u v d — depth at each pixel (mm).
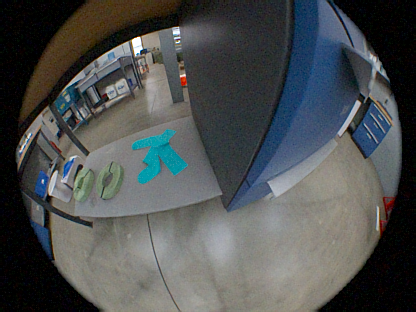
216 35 95
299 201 474
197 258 353
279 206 482
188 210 514
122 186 422
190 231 444
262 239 387
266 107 78
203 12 84
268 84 66
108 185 390
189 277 279
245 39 61
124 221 445
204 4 67
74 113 1329
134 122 1062
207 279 273
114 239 354
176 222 473
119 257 284
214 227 455
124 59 1066
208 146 422
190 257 356
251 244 380
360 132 523
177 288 225
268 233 401
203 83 235
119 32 182
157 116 1078
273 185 177
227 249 378
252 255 341
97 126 1189
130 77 1657
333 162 587
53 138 920
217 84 159
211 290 225
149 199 391
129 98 1670
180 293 203
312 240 295
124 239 372
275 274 235
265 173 127
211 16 76
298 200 479
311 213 405
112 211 336
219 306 141
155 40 6549
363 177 356
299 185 536
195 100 422
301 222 392
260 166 117
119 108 1438
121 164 505
